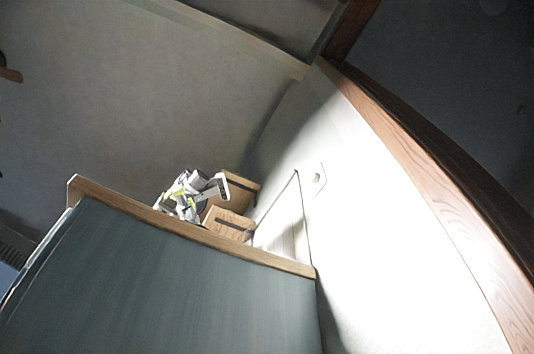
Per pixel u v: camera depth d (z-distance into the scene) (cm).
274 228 99.4
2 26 152.9
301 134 119.0
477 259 26.9
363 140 68.4
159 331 36.7
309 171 94.0
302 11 160.1
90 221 45.2
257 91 192.5
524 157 213.7
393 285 39.9
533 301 18.1
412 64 175.3
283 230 90.9
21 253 279.2
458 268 30.3
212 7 159.5
